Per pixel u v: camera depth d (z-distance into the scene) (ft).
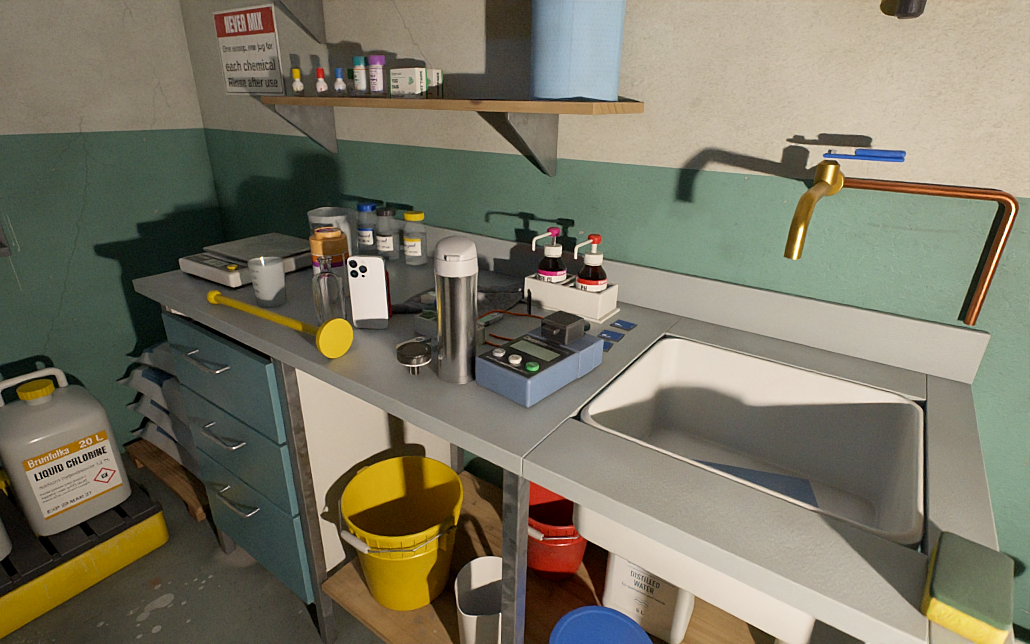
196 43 6.331
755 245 3.346
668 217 3.618
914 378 2.925
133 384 6.332
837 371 2.989
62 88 5.615
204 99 6.599
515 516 2.573
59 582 4.826
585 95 3.105
